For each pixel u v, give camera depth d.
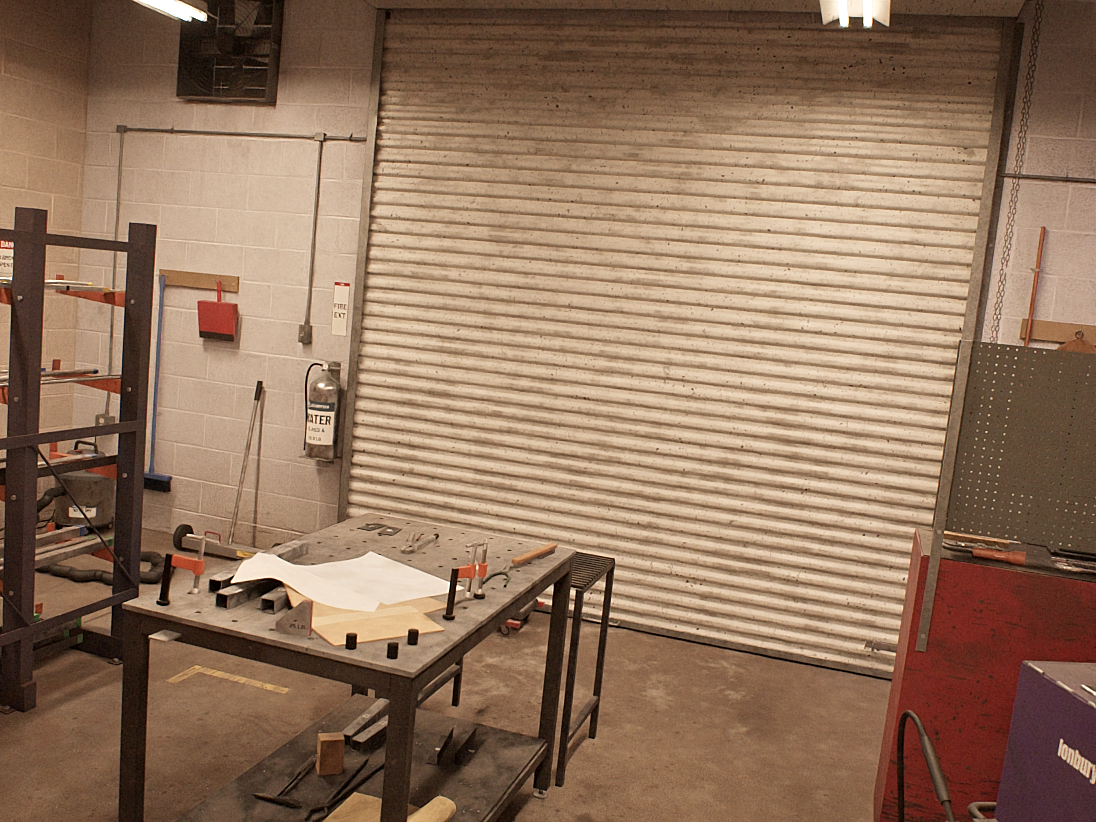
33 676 3.828
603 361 5.065
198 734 3.507
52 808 2.930
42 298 3.389
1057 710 1.964
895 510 4.677
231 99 5.585
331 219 5.523
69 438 3.584
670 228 4.902
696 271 4.863
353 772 2.909
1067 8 4.300
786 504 4.839
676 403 4.954
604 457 5.089
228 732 3.547
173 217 5.852
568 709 3.363
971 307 4.465
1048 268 4.418
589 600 5.181
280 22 5.499
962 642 2.996
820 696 4.452
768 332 4.796
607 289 5.011
